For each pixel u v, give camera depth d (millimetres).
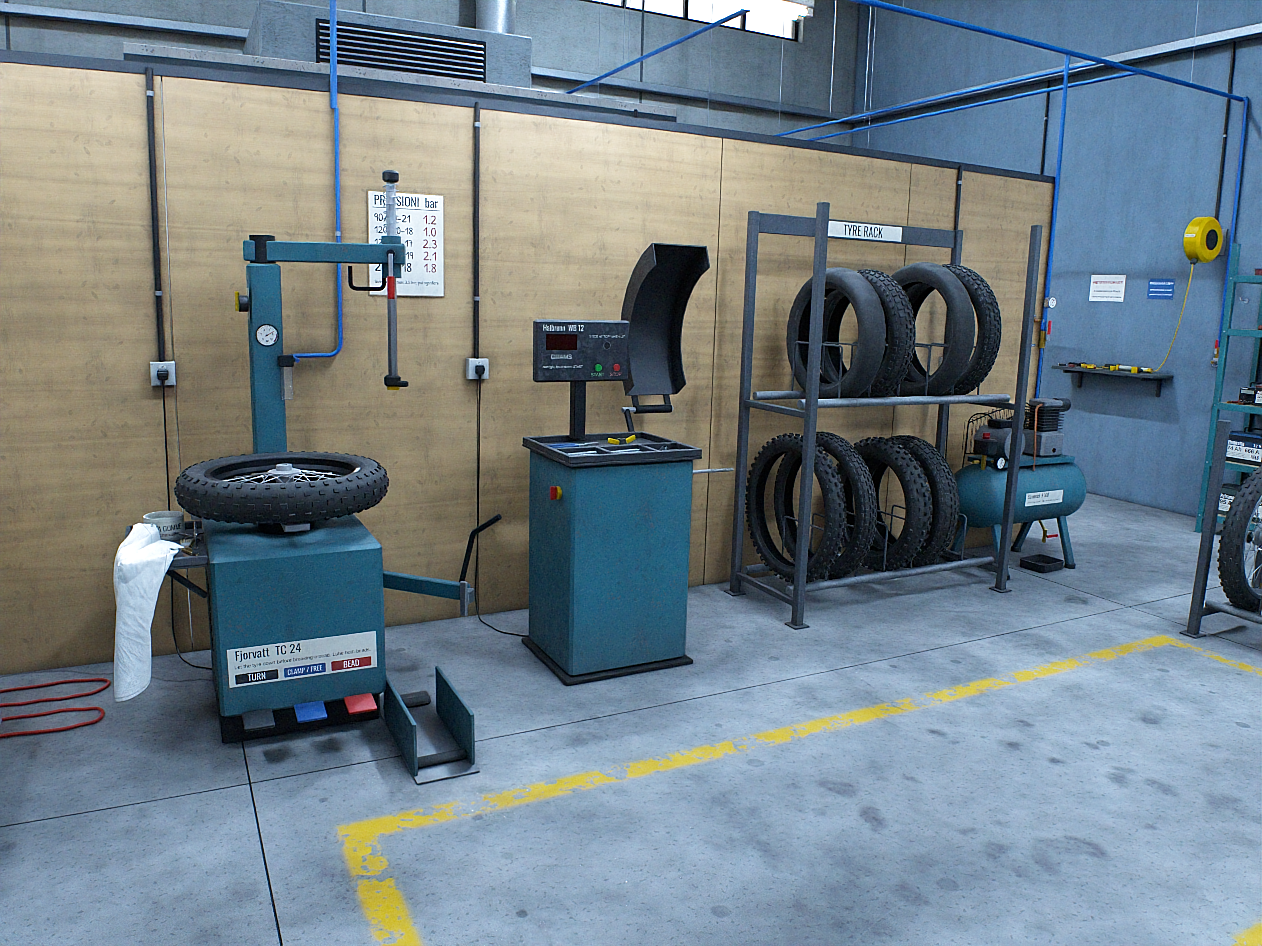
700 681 3417
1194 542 5681
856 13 9170
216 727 2924
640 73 8229
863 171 4587
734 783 2689
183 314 3311
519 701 3203
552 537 3429
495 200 3765
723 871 2262
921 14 4537
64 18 6128
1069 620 4177
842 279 3989
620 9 8036
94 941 1913
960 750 2915
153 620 3448
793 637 3894
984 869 2281
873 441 4417
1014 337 5292
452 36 5330
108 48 6346
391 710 2891
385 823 2425
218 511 2637
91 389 3215
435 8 7325
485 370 3830
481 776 2688
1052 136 7266
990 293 4197
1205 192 6184
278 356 3219
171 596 3436
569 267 3966
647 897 2153
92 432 3241
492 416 3928
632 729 3017
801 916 2094
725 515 4574
